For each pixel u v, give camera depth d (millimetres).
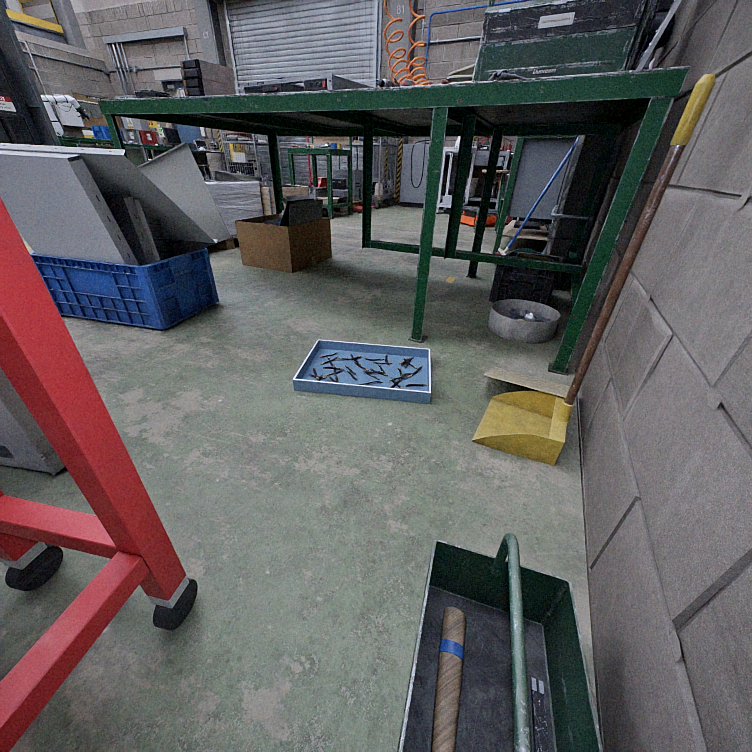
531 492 814
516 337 1508
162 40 7298
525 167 2744
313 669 522
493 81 989
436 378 1239
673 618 386
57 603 592
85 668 519
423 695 497
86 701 489
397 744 459
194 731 465
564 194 2023
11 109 3440
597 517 683
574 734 421
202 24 6589
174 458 876
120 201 1326
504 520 747
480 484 830
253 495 785
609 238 1044
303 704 489
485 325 1670
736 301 436
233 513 744
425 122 1936
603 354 977
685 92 931
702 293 524
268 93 1276
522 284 1828
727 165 565
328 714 481
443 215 5365
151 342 1418
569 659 465
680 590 386
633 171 954
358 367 1282
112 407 1047
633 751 398
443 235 3819
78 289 1514
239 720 474
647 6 959
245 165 6660
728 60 701
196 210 1586
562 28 1003
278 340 1468
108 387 1136
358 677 515
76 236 1353
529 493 811
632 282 897
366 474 846
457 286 2204
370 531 716
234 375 1219
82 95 7925
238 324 1599
